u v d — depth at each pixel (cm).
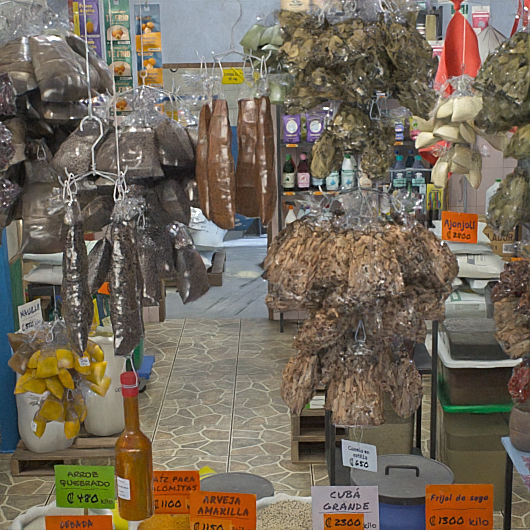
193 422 624.6
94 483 355.3
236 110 1156.7
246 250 1086.9
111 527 313.4
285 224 783.9
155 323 830.9
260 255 1062.6
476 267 690.4
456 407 488.5
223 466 562.2
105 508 356.6
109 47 293.9
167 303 889.0
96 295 618.3
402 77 198.7
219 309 867.4
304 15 203.1
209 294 915.5
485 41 512.2
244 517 317.0
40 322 562.3
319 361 217.5
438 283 202.7
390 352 216.1
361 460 223.9
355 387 204.8
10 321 572.4
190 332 805.0
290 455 574.6
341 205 799.1
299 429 557.7
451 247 698.5
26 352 542.8
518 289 209.2
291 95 206.5
